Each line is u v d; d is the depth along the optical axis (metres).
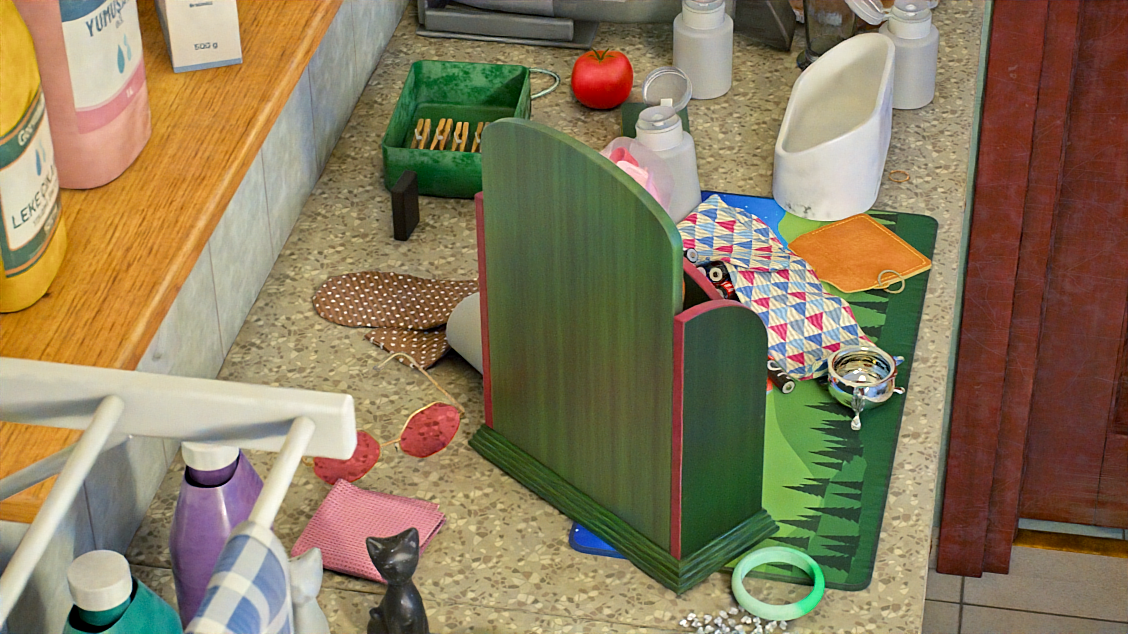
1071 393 3.070
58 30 1.356
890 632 1.757
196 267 1.943
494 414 1.906
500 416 1.901
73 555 1.730
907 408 1.976
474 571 1.818
